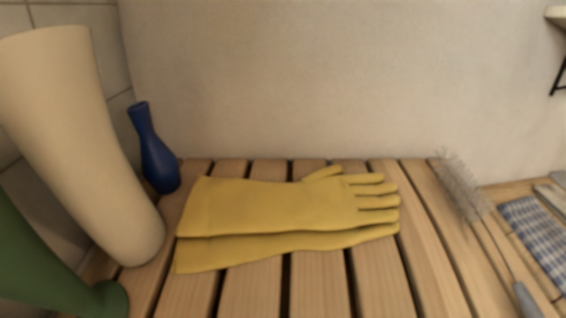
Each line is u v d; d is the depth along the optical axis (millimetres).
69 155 90
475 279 128
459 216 205
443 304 119
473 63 217
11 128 54
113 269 155
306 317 136
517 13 144
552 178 328
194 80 272
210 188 258
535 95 215
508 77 213
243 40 239
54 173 83
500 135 287
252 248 197
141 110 201
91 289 102
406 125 299
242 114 304
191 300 145
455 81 242
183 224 206
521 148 299
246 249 195
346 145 328
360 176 275
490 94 241
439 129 297
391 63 244
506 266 112
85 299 88
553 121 237
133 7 196
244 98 289
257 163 331
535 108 232
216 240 201
